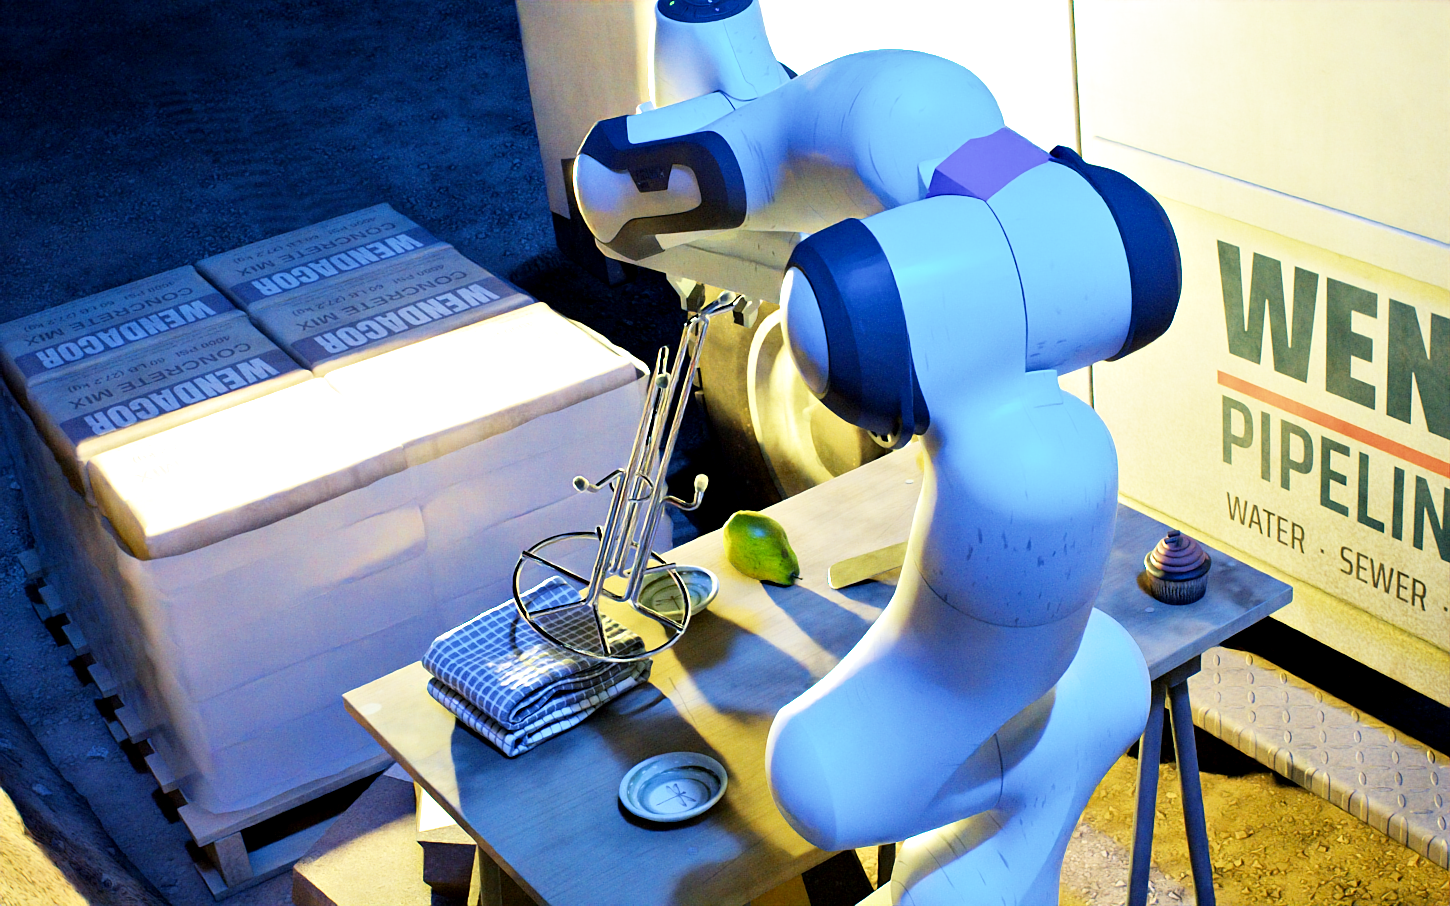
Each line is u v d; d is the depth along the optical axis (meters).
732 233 1.588
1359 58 2.044
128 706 3.340
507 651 1.949
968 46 2.584
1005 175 1.084
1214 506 2.487
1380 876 2.777
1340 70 2.071
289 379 3.269
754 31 1.432
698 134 1.259
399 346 3.348
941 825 1.260
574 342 3.252
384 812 2.865
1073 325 1.057
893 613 1.188
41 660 3.750
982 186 1.071
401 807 2.871
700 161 1.247
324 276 3.650
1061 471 1.045
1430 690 2.288
